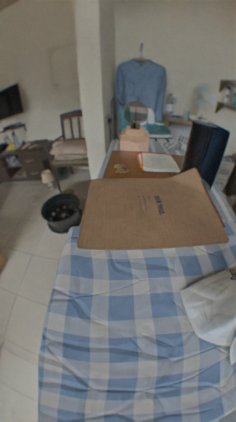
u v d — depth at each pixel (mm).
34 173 1804
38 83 1247
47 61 1035
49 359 106
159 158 455
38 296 889
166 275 195
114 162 446
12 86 1081
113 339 134
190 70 1019
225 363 84
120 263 213
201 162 304
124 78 985
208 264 201
